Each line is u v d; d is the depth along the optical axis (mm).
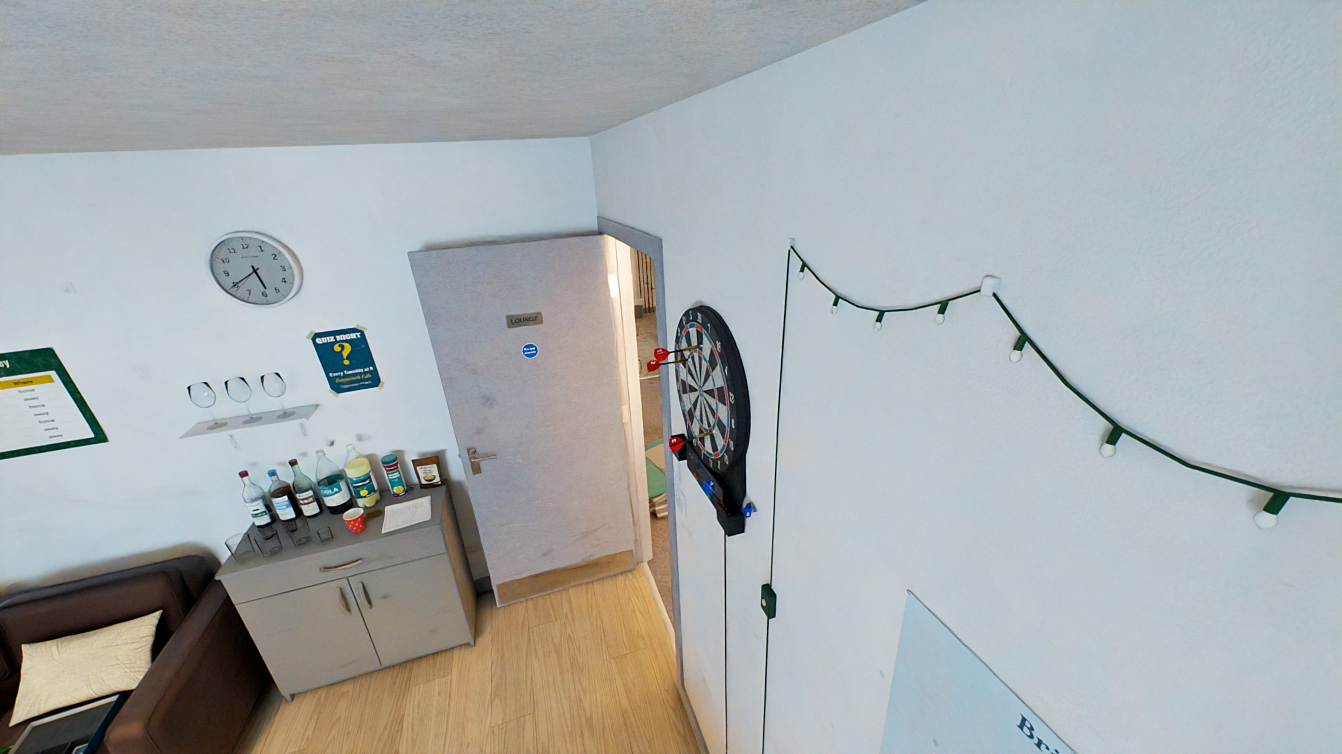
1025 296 467
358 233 2129
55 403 2066
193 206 1949
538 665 2535
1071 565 472
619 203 1912
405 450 2545
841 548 835
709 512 1491
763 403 1018
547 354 2385
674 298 1462
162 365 2117
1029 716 544
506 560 2770
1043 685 523
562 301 2309
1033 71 430
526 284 2233
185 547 2424
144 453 2224
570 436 2590
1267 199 316
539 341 2350
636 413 2711
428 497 2478
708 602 1671
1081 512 454
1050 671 513
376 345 2316
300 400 2316
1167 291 370
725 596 1444
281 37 506
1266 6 304
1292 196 307
